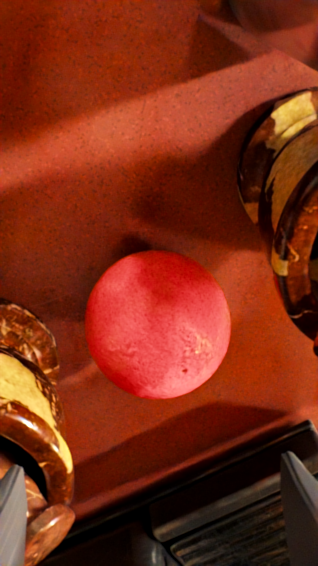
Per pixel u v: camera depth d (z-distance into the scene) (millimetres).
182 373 281
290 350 379
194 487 405
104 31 269
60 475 267
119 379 286
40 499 266
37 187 303
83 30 268
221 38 278
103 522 421
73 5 262
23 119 285
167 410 390
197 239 330
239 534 409
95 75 279
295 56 209
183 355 275
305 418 412
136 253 302
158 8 267
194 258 336
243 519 399
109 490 421
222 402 393
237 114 298
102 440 396
